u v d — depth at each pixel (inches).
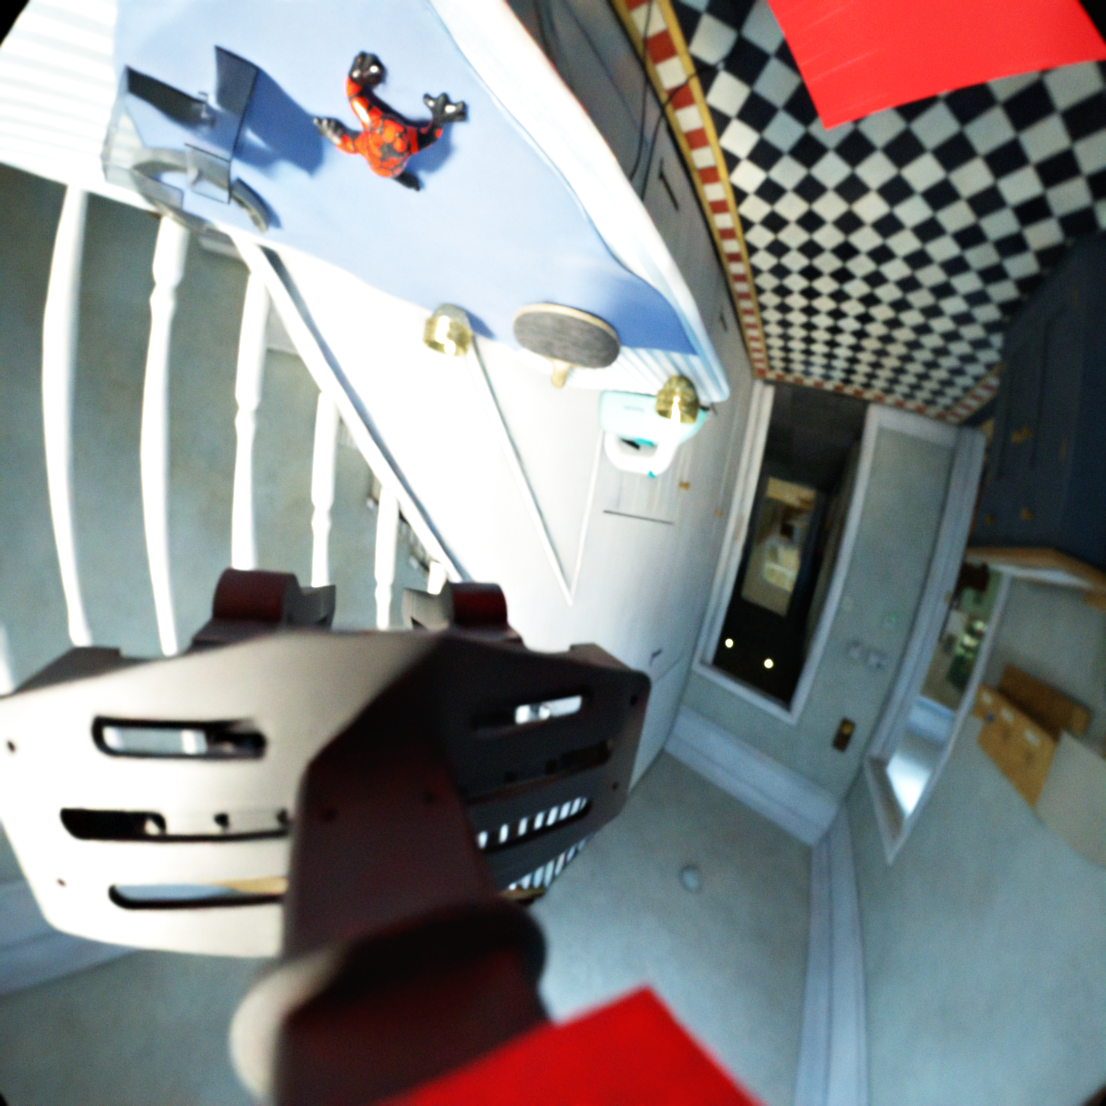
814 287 44.55
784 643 221.80
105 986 16.34
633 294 10.92
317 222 8.61
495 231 9.06
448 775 2.10
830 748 79.24
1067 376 13.59
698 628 104.60
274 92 3.79
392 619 57.48
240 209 7.25
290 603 3.02
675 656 88.71
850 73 3.45
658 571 59.14
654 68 22.82
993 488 27.53
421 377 18.73
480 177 6.83
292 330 12.86
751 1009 41.99
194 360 25.67
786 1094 28.62
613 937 54.77
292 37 2.86
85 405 17.30
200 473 29.38
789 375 78.72
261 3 2.14
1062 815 10.17
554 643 38.12
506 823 2.84
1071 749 10.79
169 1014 19.88
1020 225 13.82
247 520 13.39
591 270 10.20
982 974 14.46
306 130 4.95
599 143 5.72
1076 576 14.32
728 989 45.76
